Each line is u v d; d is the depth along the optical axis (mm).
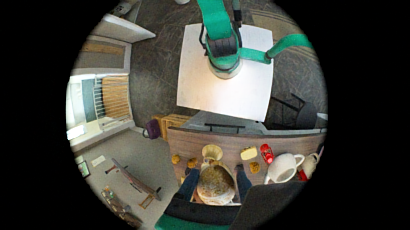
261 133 365
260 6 522
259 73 325
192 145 362
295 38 74
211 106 429
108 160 652
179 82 455
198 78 420
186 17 895
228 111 407
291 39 84
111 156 731
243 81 357
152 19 1050
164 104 1294
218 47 162
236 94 380
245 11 637
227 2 660
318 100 519
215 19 102
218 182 91
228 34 131
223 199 81
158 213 310
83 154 527
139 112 1539
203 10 89
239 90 372
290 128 540
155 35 1088
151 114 1431
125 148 950
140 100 1463
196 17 859
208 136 330
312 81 527
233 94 384
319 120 393
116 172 507
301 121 402
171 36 1032
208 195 86
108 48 869
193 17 870
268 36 259
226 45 155
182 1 762
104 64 905
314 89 532
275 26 560
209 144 334
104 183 366
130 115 1594
